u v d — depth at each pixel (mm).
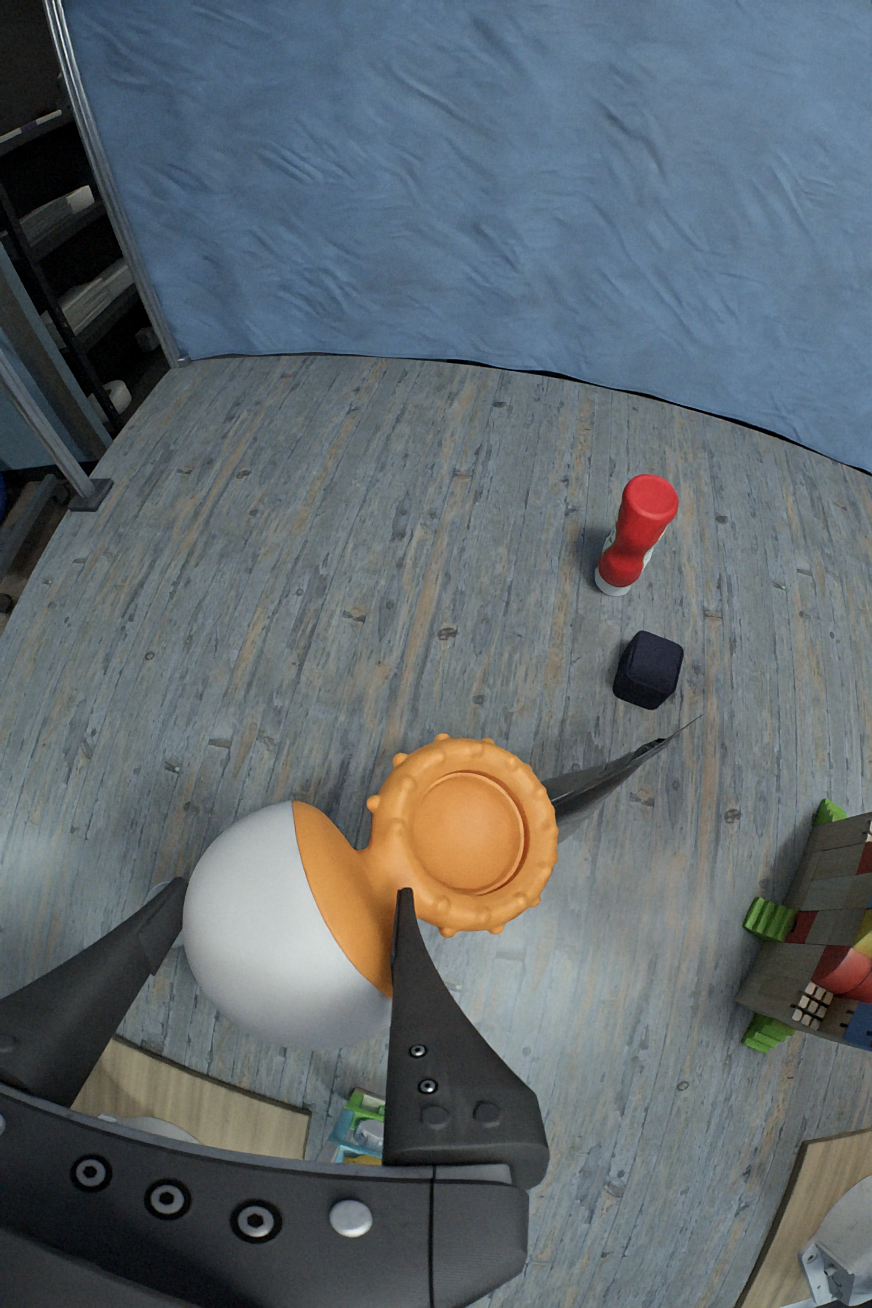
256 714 523
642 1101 398
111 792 488
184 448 661
